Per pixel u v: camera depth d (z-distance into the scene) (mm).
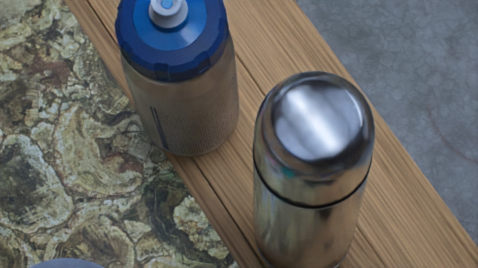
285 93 536
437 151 1701
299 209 574
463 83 1738
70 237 766
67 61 812
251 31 817
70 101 801
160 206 772
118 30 628
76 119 796
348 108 531
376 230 764
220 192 775
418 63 1751
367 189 774
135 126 793
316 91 534
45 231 768
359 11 1785
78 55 813
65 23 822
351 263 756
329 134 526
